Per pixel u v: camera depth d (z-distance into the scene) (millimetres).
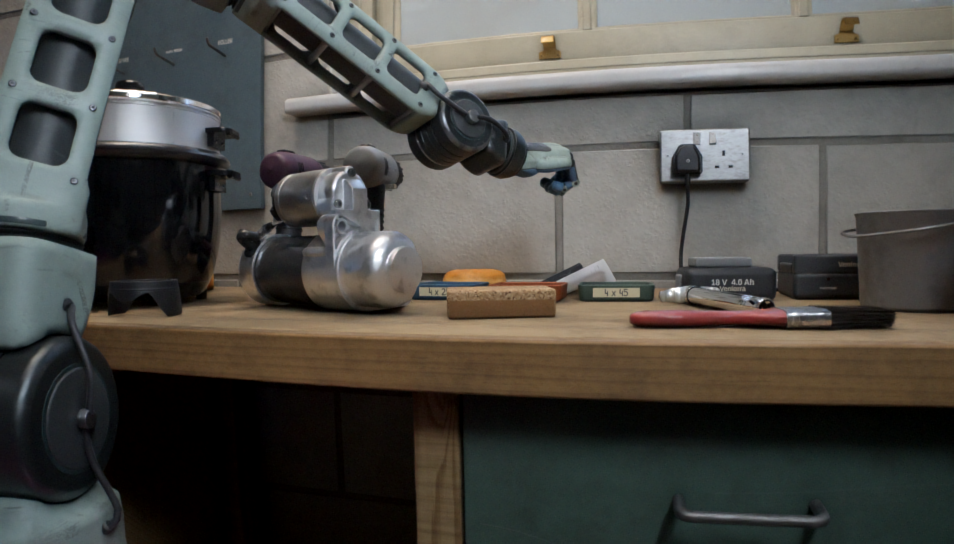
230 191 1261
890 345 406
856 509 457
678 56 1112
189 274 815
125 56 1321
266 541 1313
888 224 603
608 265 1085
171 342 564
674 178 1009
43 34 464
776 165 1001
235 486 1230
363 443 1233
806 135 985
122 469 978
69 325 454
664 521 498
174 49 1283
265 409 1289
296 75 1224
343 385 518
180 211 783
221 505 1230
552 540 524
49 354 423
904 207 950
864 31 1044
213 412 1217
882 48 1017
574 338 477
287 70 1229
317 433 1259
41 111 463
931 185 937
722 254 1033
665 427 494
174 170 774
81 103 472
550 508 523
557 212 1107
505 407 528
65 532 419
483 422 534
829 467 461
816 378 420
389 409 1213
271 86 1241
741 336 467
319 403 1253
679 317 517
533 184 1112
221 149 861
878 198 961
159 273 775
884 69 907
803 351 421
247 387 1266
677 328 524
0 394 394
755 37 1095
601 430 508
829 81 960
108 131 724
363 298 663
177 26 1278
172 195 773
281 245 748
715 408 483
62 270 456
